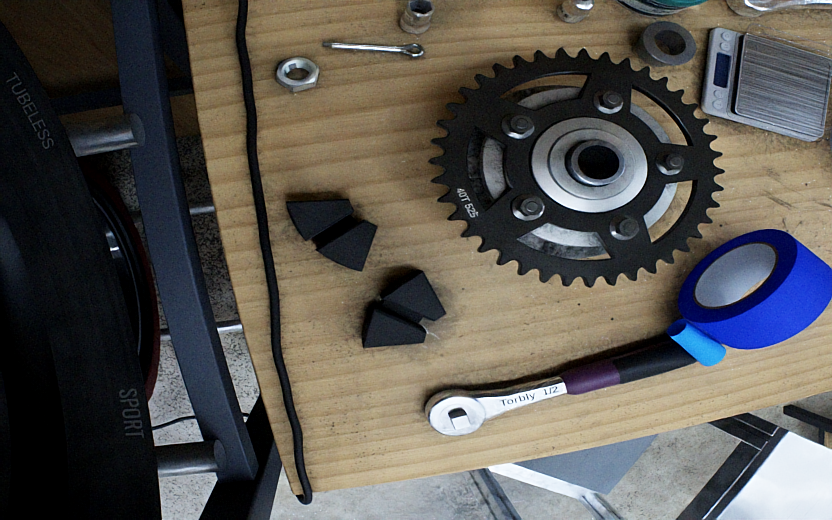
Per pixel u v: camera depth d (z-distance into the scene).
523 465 1.140
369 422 0.444
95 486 0.315
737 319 0.370
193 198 1.250
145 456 0.360
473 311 0.444
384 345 0.408
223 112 0.406
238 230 0.417
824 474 0.551
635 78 0.363
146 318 1.063
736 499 0.539
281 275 0.425
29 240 0.323
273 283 0.418
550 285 0.449
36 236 0.323
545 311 0.451
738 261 0.437
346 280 0.431
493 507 0.956
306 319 0.430
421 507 1.392
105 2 0.483
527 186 0.362
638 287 0.458
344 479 0.447
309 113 0.414
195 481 1.318
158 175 0.403
